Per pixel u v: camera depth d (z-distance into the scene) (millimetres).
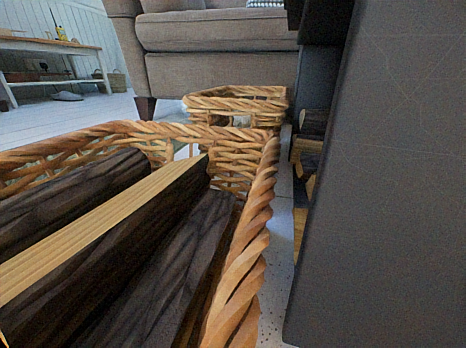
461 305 110
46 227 171
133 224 149
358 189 92
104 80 1929
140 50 842
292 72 743
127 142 330
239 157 294
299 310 147
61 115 1160
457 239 92
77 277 109
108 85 1957
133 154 281
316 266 122
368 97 74
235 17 684
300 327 157
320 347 164
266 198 137
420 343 132
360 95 74
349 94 75
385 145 80
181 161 287
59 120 1053
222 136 295
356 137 82
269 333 183
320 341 160
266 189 152
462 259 97
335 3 151
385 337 138
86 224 156
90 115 1173
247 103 364
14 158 203
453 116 71
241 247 102
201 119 400
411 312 121
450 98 69
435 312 117
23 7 1618
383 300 122
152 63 847
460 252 95
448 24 61
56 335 109
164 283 150
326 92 424
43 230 169
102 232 132
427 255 100
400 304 120
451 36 62
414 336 131
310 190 287
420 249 99
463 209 85
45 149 228
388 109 74
